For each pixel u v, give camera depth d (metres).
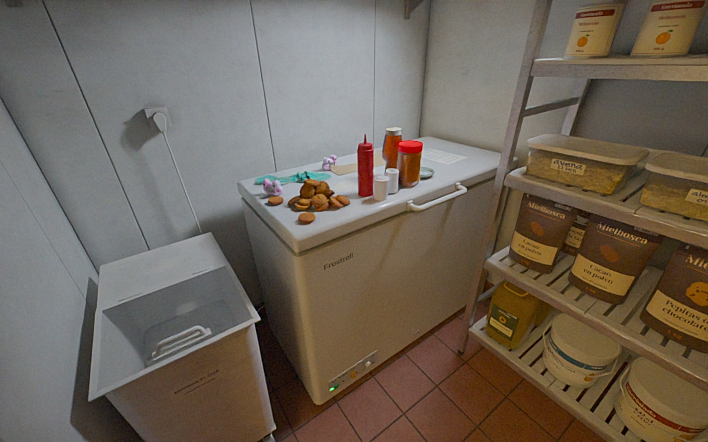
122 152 1.034
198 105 1.108
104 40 0.903
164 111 1.022
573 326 1.098
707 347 0.764
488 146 1.481
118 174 1.051
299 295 0.929
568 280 1.027
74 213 1.024
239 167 1.283
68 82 0.894
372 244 1.002
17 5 0.783
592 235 0.928
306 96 1.328
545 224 1.009
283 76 1.239
